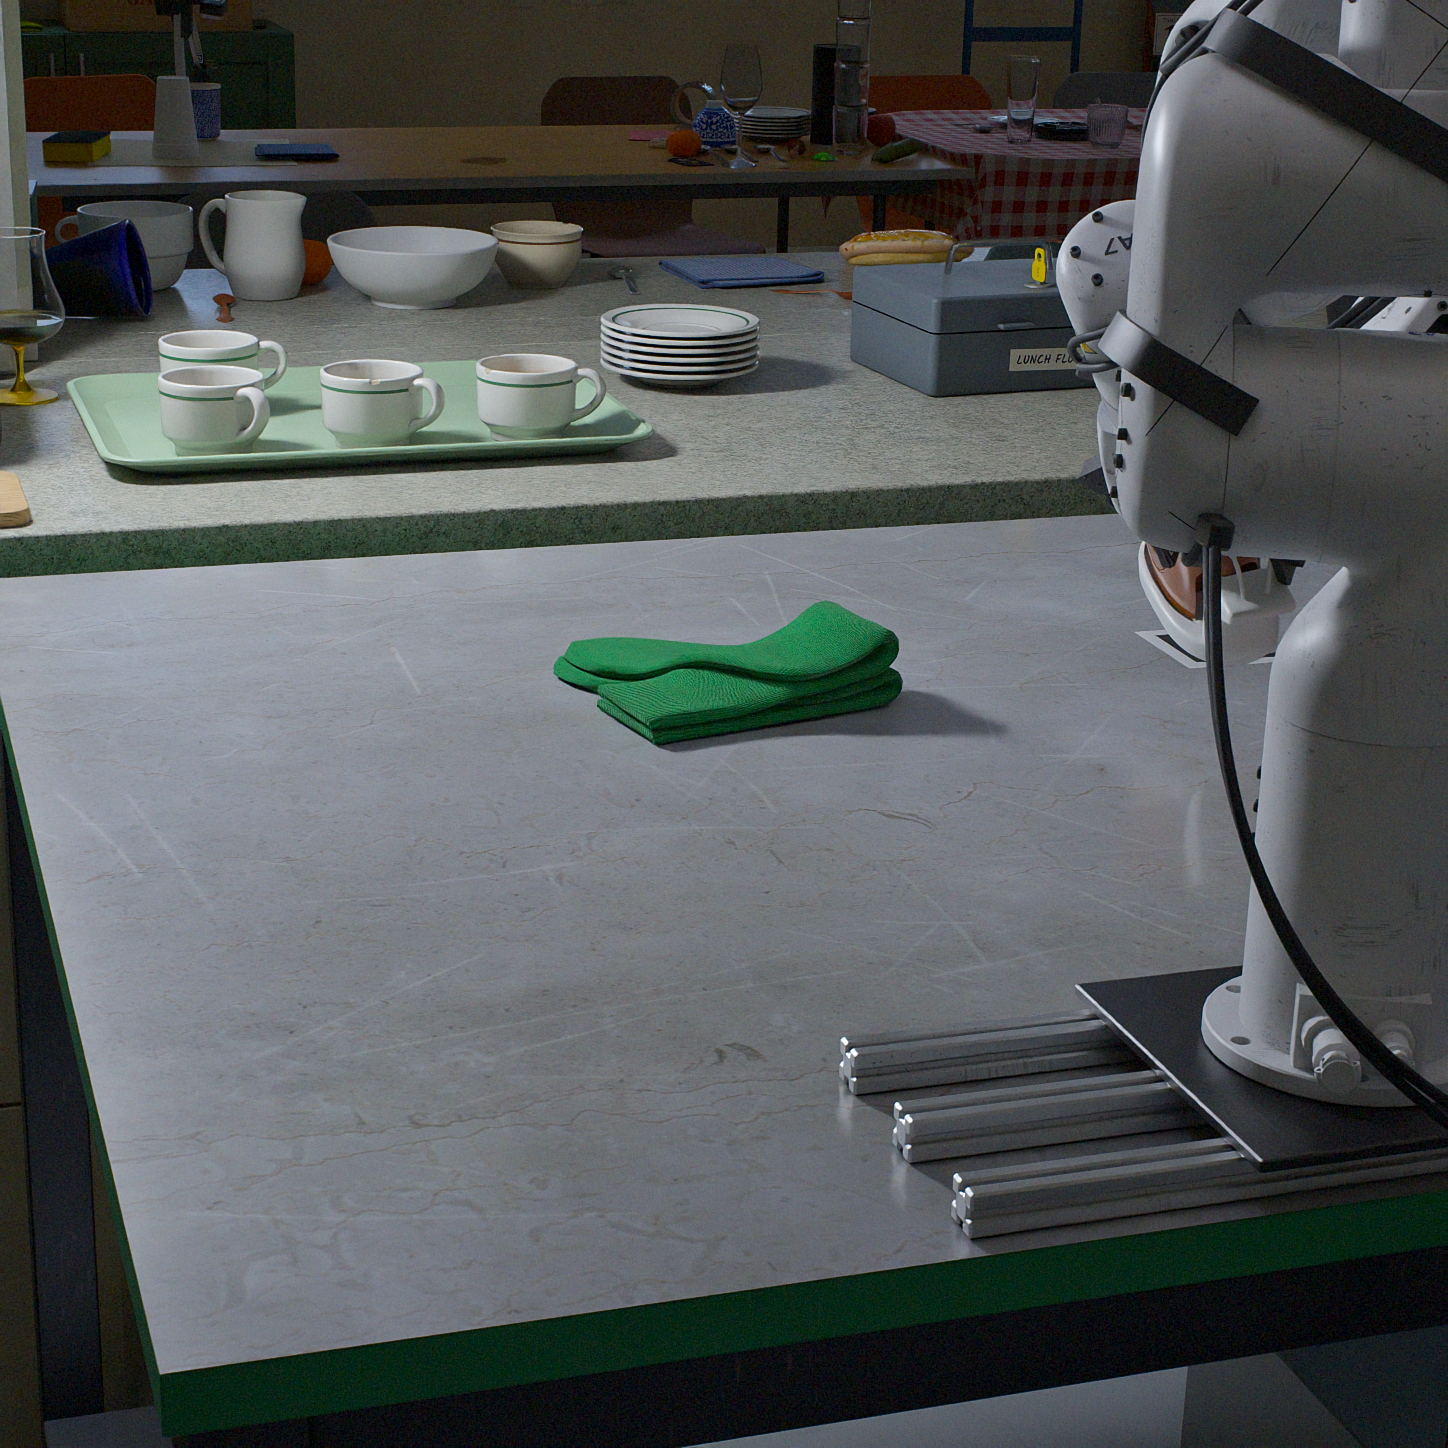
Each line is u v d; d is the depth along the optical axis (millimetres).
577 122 6373
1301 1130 1141
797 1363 1090
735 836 1514
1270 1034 1192
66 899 1406
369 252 2816
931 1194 1136
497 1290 1055
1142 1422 2146
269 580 1966
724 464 2262
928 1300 1088
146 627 1851
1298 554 1130
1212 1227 1120
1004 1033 1236
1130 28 8336
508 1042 1261
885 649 1722
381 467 2221
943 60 8180
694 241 6262
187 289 2950
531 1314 1039
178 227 2907
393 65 7677
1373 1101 1161
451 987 1317
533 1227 1101
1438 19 1063
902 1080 1223
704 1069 1240
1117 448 1143
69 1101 2033
